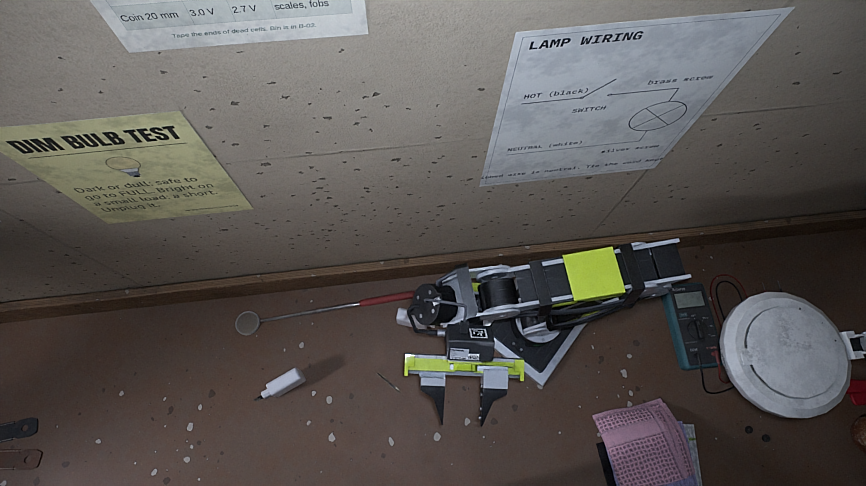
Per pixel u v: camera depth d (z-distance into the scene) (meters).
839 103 0.772
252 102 0.610
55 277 1.061
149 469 1.135
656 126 0.770
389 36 0.535
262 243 1.020
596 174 0.903
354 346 1.220
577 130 0.753
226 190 0.799
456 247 1.179
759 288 1.276
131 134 0.639
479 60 0.586
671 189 1.006
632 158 0.859
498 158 0.803
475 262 1.220
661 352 1.226
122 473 1.132
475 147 0.766
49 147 0.644
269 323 1.234
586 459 1.153
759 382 0.845
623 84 0.661
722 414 1.185
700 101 0.720
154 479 1.129
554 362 1.199
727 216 1.194
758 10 0.563
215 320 1.235
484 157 0.797
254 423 1.166
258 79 0.574
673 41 0.594
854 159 0.972
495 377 0.869
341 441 1.157
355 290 1.261
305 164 0.755
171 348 1.214
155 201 0.806
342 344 1.221
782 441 1.169
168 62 0.534
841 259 1.302
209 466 1.138
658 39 0.588
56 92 0.556
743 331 0.870
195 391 1.186
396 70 0.585
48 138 0.627
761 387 0.842
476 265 1.243
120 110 0.596
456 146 0.756
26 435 1.151
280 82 0.583
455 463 1.146
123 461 1.139
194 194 0.800
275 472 1.136
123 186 0.753
